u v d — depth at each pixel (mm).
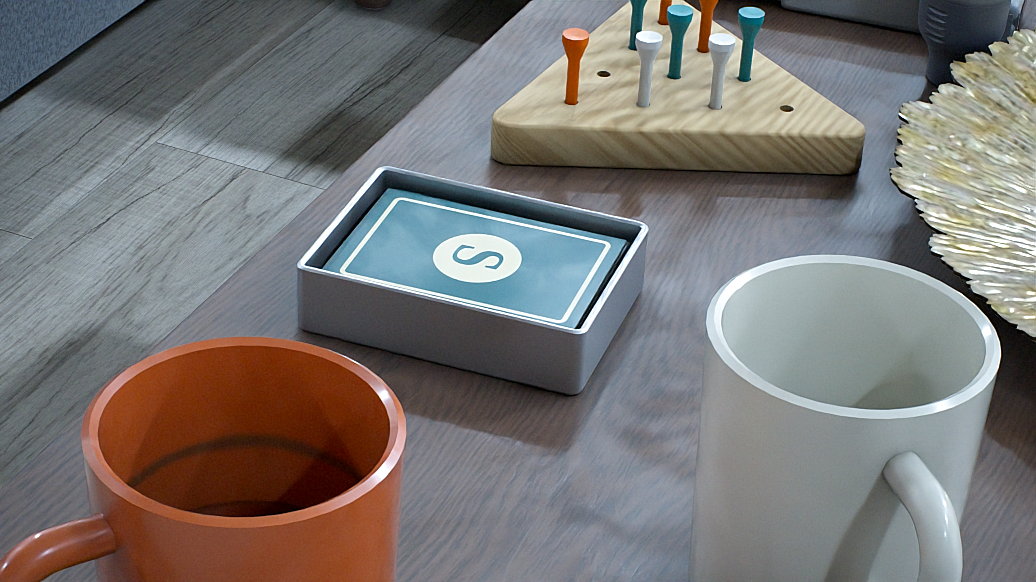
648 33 889
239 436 620
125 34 1941
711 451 637
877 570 629
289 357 606
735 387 615
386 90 1879
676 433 751
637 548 700
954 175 858
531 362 762
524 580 685
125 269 1634
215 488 627
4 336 1557
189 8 1988
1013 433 760
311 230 845
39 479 714
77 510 702
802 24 1010
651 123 889
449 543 698
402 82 1892
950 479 622
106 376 1524
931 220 823
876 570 629
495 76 954
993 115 903
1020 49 942
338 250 795
